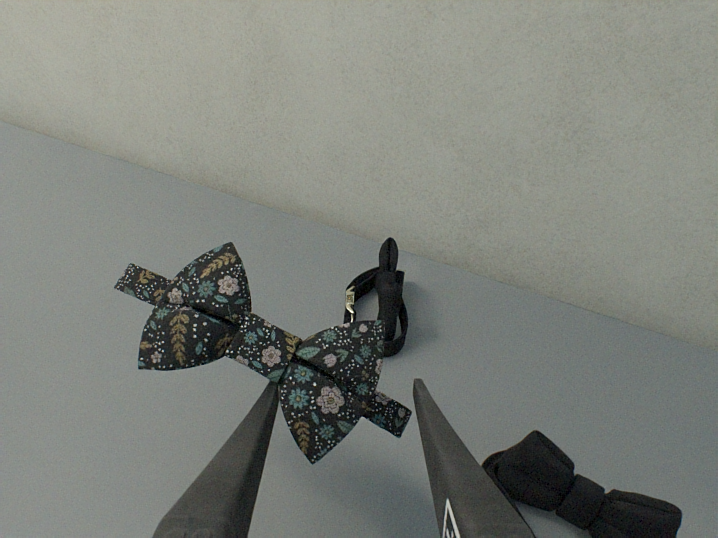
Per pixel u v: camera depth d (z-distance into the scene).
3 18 0.626
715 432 0.330
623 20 0.356
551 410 0.332
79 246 0.438
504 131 0.430
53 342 0.339
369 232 0.546
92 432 0.284
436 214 0.499
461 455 0.152
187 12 0.507
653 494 0.286
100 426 0.288
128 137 0.635
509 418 0.323
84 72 0.612
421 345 0.374
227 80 0.527
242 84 0.521
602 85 0.381
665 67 0.359
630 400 0.347
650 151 0.390
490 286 0.449
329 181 0.535
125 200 0.516
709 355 0.398
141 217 0.491
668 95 0.366
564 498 0.252
